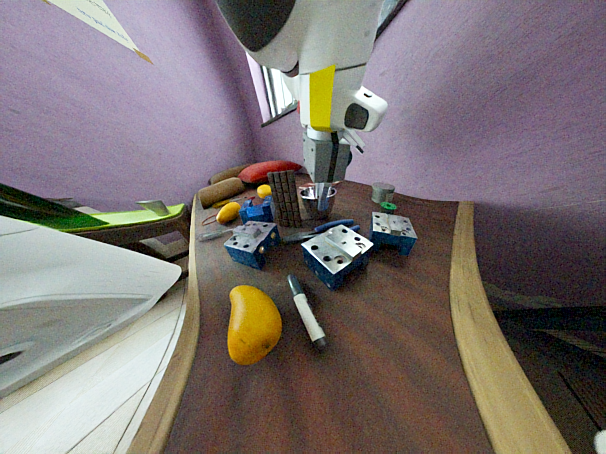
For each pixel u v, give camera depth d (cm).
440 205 40.4
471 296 17.2
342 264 19.8
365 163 61.1
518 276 44.3
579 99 32.3
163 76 91.7
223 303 20.3
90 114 85.1
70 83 82.4
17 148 82.6
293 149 96.0
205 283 24.1
